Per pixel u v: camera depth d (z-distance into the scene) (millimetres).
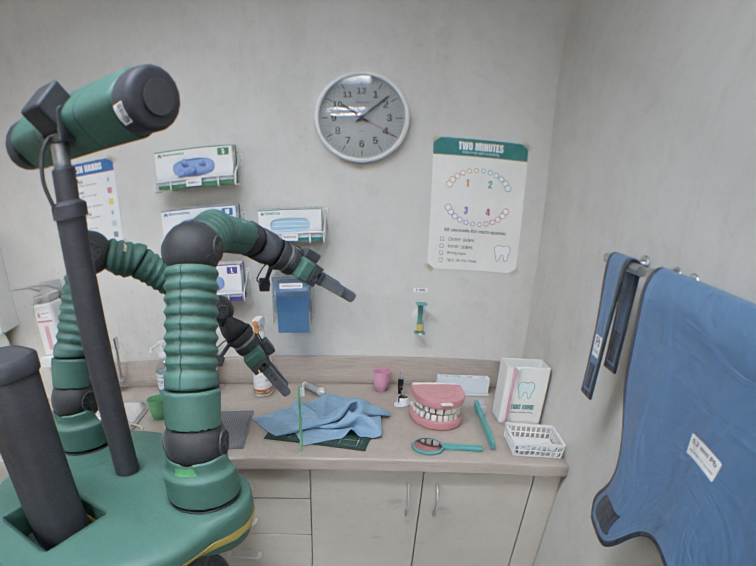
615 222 930
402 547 1552
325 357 1705
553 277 1324
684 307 599
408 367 1702
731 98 564
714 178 604
